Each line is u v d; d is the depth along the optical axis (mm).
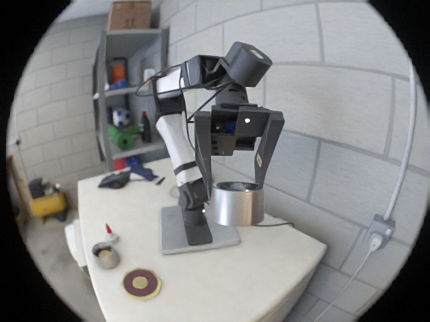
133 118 2124
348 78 414
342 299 500
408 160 311
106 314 248
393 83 306
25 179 1407
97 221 568
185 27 943
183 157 518
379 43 294
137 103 1890
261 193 246
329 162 528
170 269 420
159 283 365
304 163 602
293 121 601
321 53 455
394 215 356
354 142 448
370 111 387
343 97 444
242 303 326
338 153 498
